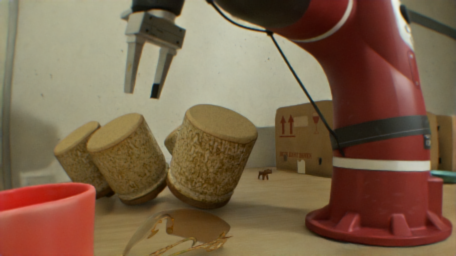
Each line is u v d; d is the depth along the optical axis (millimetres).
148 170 652
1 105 1021
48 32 1110
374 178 410
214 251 397
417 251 369
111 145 593
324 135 1077
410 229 410
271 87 1483
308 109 1137
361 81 405
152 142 653
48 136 1215
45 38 1113
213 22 1340
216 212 608
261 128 1505
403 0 1630
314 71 1534
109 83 1258
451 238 410
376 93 395
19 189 211
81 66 1202
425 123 402
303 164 1210
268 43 1437
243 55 1413
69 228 154
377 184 409
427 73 1770
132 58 604
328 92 1578
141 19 571
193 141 546
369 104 400
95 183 737
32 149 1200
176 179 599
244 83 1441
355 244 399
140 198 676
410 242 381
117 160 612
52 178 1254
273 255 378
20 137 1171
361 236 396
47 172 1242
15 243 131
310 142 1153
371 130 401
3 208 204
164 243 432
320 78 1551
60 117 1217
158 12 599
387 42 388
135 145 615
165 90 1340
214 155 549
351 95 417
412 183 404
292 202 683
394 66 393
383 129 395
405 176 401
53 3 1082
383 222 412
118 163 616
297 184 946
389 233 399
